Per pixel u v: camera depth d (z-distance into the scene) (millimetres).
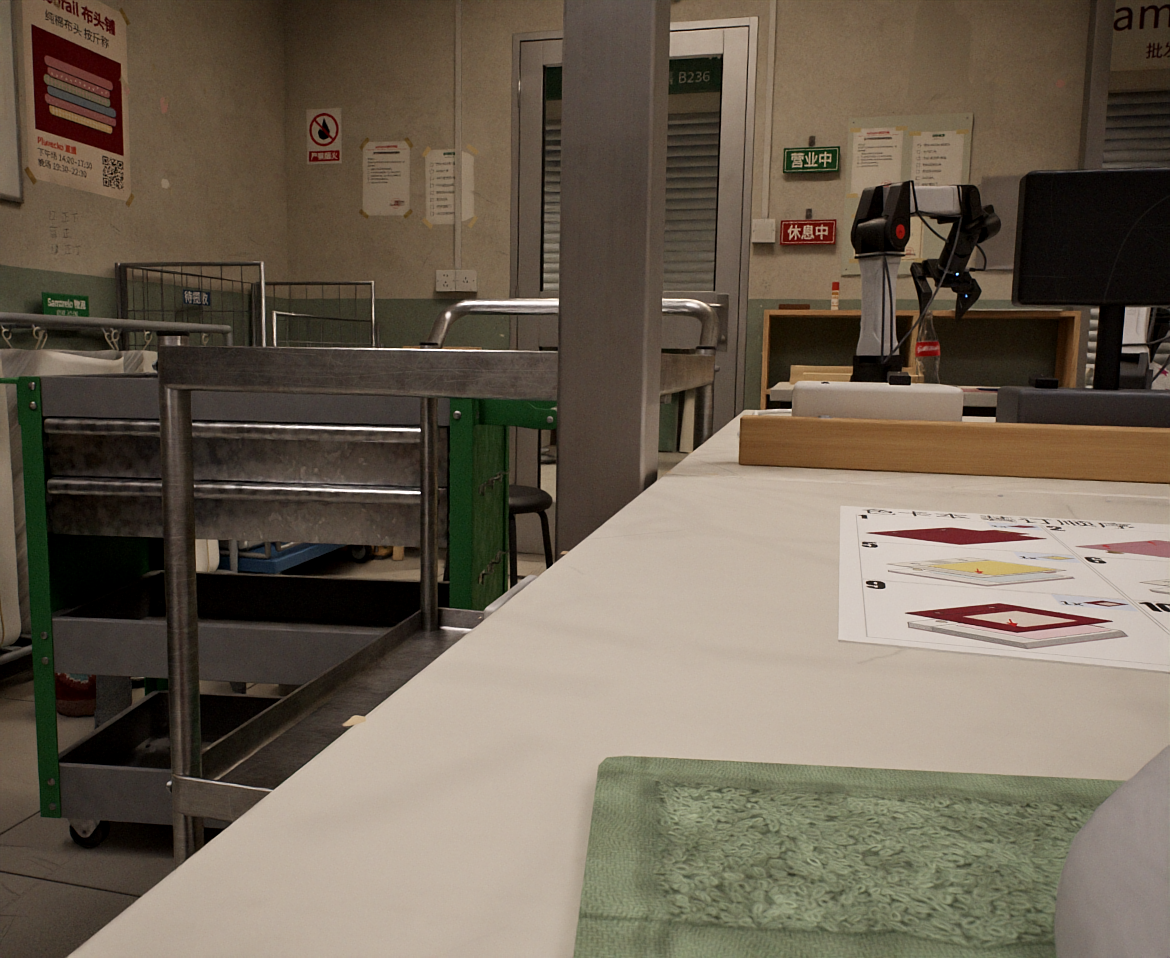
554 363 628
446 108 3775
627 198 490
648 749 156
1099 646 215
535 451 3838
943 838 121
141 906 110
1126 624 234
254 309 3734
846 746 159
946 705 178
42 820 1643
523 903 112
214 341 3550
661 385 710
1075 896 78
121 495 1413
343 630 1431
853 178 3416
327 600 1776
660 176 512
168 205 3263
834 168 3415
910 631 225
